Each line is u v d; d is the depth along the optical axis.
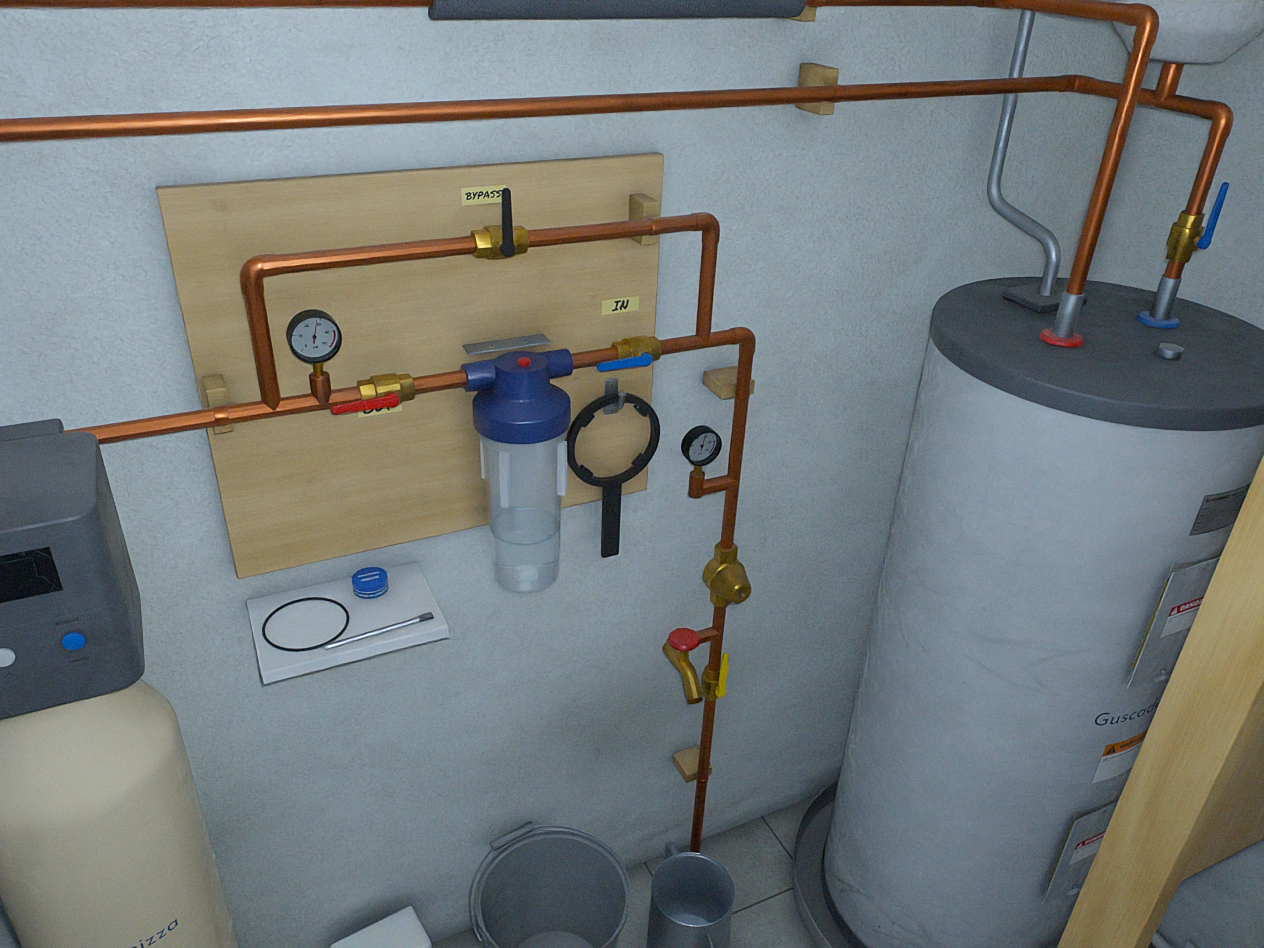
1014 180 1.655
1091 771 1.543
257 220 1.141
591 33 1.226
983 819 1.616
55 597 0.914
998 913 1.716
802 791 2.272
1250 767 1.218
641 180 1.331
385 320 1.267
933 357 1.455
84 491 0.925
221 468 1.265
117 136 0.988
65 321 1.120
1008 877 1.667
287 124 1.047
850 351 1.677
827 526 1.867
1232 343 1.402
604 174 1.304
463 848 1.850
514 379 1.275
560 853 1.893
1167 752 1.139
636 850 2.096
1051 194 1.708
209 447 1.265
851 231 1.555
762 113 1.385
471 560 1.536
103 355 1.156
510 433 1.282
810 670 2.062
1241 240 1.565
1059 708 1.471
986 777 1.574
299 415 1.278
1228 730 1.061
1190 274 1.655
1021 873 1.660
